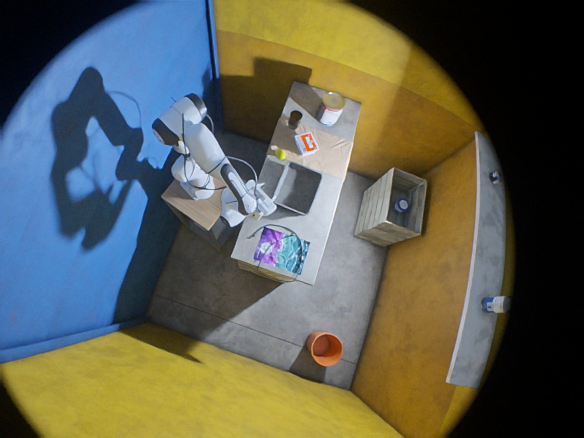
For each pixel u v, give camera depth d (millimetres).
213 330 2167
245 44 1444
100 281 1265
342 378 2109
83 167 872
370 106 1584
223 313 2191
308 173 1477
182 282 2231
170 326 2169
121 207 1240
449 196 1599
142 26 824
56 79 591
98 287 1262
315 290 2231
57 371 824
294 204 1453
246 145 2453
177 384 1139
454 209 1514
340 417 1362
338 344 1972
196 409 969
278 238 1423
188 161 1109
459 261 1350
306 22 1170
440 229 1614
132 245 1512
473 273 983
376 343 1960
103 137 917
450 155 1671
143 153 1263
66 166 788
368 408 1679
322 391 1802
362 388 1907
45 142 658
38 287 829
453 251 1426
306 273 1393
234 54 1547
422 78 1206
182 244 2286
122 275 1507
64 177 797
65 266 950
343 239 2309
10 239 645
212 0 1170
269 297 2217
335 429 1173
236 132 2447
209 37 1437
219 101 2000
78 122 765
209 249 2281
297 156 1505
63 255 919
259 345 2151
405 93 1367
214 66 1696
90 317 1281
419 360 1415
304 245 1418
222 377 1442
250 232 1428
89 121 812
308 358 2136
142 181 1356
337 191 1473
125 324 1667
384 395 1609
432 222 1728
